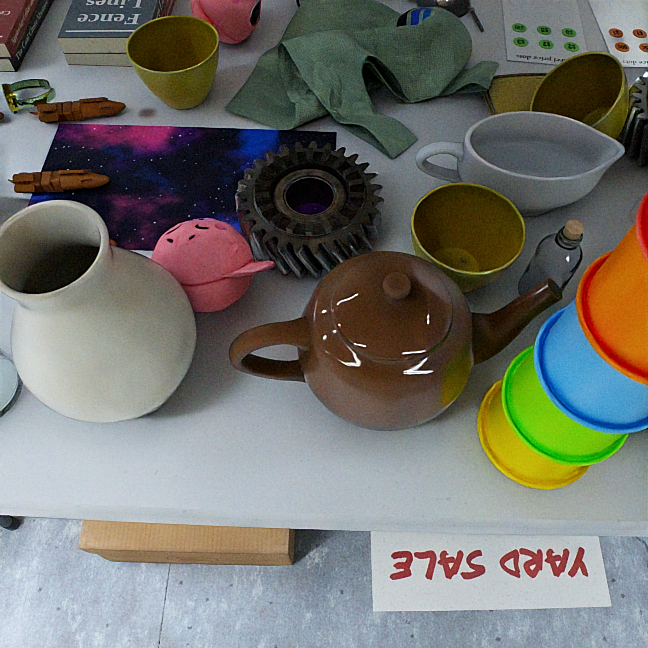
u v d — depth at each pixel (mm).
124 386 401
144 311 397
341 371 408
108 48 691
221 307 510
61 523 1162
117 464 478
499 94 666
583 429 368
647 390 306
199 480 473
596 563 1134
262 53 726
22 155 641
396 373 401
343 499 468
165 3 745
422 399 412
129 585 1110
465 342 418
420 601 1100
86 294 351
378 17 754
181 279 485
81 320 366
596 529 464
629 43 747
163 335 411
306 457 484
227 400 507
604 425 354
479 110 682
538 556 1140
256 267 478
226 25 688
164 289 422
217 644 1064
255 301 554
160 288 418
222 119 669
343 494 470
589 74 625
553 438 398
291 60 687
